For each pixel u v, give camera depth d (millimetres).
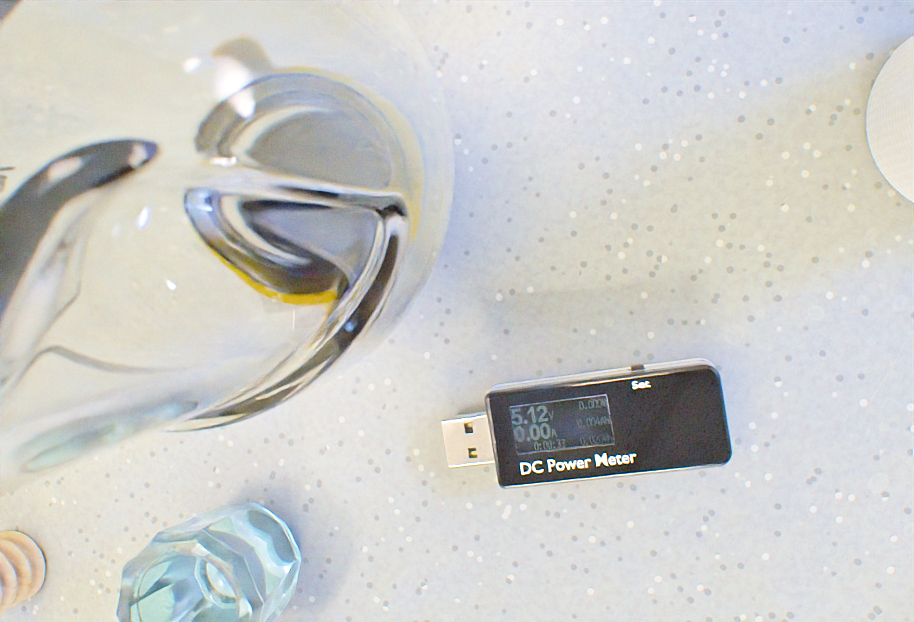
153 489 221
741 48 184
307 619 214
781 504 188
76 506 226
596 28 190
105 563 225
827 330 183
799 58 181
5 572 216
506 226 197
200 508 218
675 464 179
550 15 192
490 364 200
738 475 189
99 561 226
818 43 180
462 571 204
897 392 181
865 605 185
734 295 187
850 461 184
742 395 188
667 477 193
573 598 199
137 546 223
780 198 184
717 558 191
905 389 181
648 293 191
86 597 227
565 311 195
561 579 199
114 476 223
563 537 199
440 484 204
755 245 185
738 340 187
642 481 194
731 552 191
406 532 207
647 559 195
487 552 203
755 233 185
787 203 184
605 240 192
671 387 178
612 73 190
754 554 190
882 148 170
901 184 172
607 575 197
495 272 198
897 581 183
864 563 185
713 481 190
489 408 187
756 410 188
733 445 189
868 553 184
